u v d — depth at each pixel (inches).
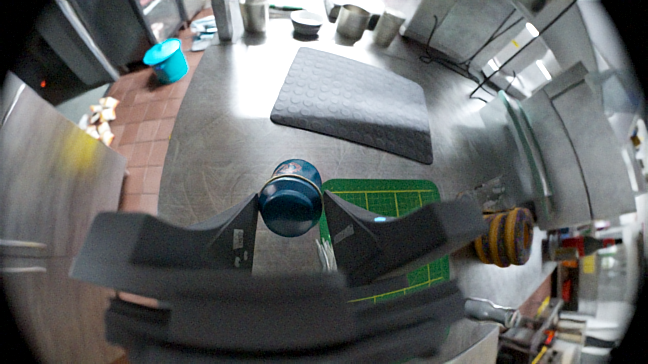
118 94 39.52
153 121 40.47
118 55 33.46
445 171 12.18
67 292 11.33
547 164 12.01
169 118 41.84
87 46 21.90
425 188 11.14
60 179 13.23
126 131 37.63
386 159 11.24
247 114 10.20
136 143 37.79
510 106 12.02
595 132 6.00
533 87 22.23
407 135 12.09
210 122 9.59
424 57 16.70
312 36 13.70
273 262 8.34
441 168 12.16
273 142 10.03
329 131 10.80
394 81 13.68
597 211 6.23
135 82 42.13
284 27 13.51
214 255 2.29
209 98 10.01
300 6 14.38
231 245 3.03
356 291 2.73
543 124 11.87
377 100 12.46
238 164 9.29
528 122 12.70
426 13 12.83
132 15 24.16
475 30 13.16
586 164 7.41
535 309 51.00
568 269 55.58
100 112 32.77
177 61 40.23
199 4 50.73
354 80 12.62
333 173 10.23
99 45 25.84
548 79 18.26
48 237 10.06
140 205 34.43
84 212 18.62
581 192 8.08
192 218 8.04
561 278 52.77
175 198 8.07
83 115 33.92
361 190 10.14
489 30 12.47
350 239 3.59
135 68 43.51
